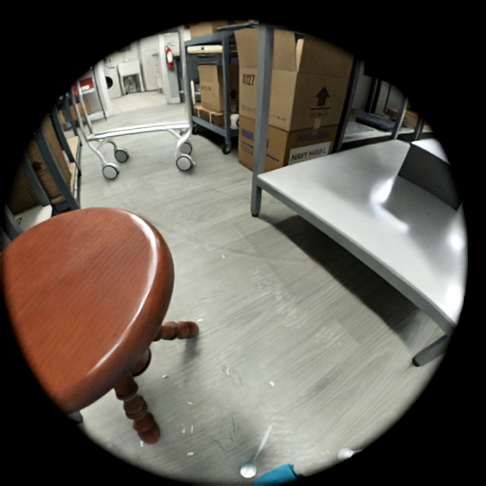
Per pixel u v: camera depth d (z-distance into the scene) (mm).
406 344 584
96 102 2781
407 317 648
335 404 490
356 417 462
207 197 1175
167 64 2932
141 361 413
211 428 463
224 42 1042
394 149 1162
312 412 481
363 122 1619
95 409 477
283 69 831
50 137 913
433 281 476
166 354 591
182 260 846
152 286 219
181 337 551
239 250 881
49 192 976
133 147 1818
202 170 1419
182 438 446
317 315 671
